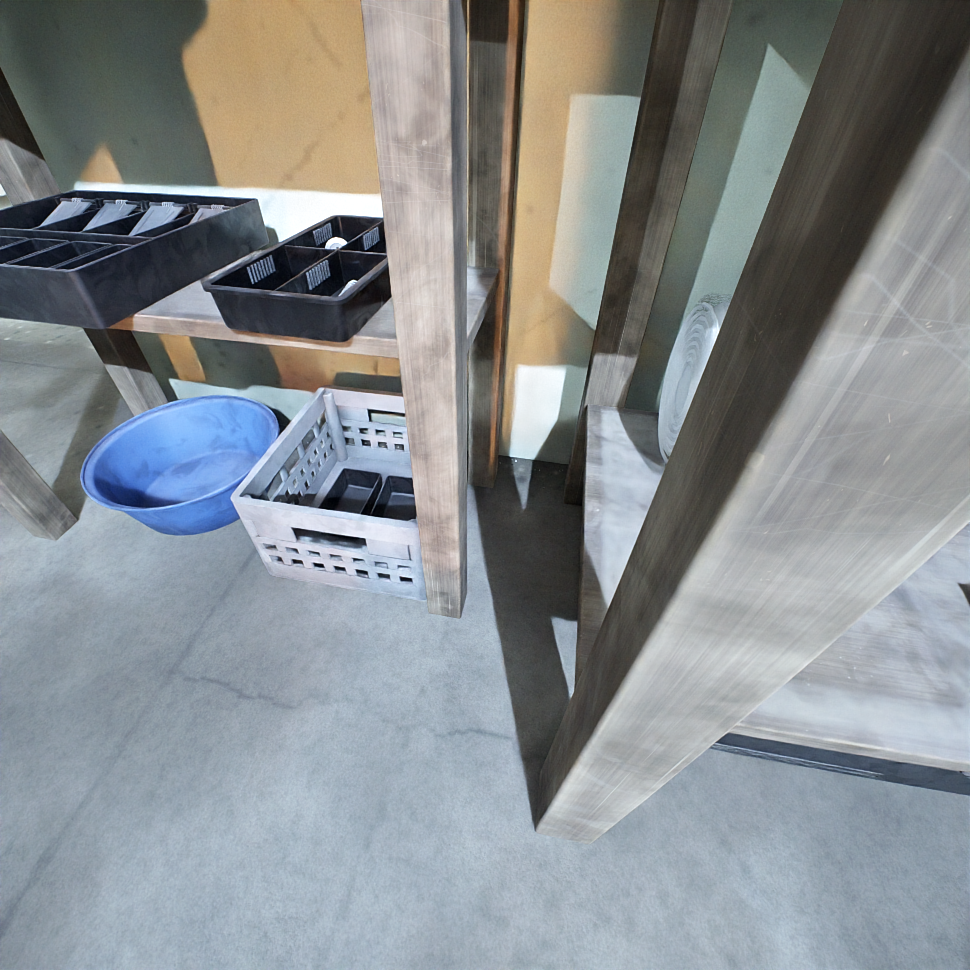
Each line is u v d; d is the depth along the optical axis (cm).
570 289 61.4
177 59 51.0
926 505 9.8
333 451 78.6
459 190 27.5
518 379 72.4
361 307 38.6
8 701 49.6
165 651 54.7
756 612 13.5
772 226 10.4
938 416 8.4
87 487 61.6
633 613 18.4
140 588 61.1
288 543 57.0
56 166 61.9
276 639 56.4
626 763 24.6
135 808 42.9
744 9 40.5
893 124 6.6
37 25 50.6
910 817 43.6
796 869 40.7
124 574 62.7
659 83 38.1
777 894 39.4
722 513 11.3
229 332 40.8
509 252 54.1
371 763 46.7
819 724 31.6
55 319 39.0
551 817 36.8
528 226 57.0
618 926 37.8
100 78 53.6
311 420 68.6
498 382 63.1
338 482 72.2
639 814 43.9
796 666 15.1
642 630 16.7
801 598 12.7
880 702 32.7
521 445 81.4
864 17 7.6
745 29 41.4
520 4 37.7
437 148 24.5
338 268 44.6
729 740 45.1
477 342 59.5
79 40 51.1
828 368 8.2
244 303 36.6
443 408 36.5
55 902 37.4
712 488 12.0
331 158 55.7
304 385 81.1
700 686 17.2
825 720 31.8
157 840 41.1
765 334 10.1
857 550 11.1
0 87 50.6
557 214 55.5
